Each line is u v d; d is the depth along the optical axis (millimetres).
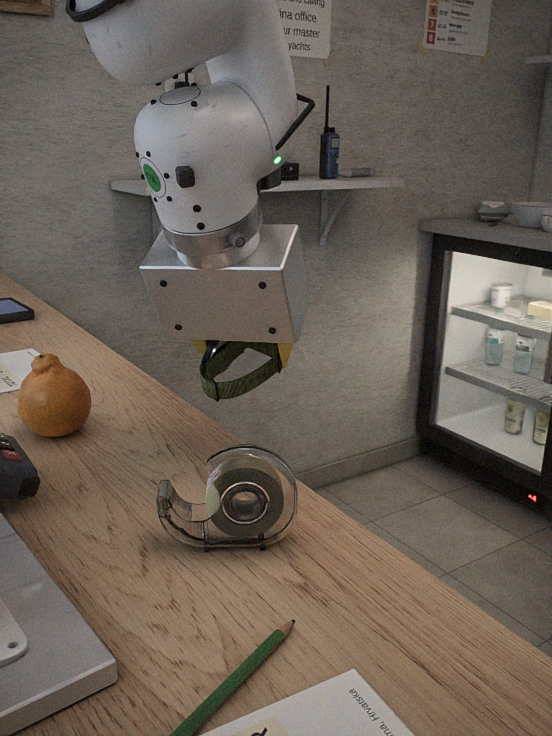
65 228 1695
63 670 357
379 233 2267
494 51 2325
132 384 813
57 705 349
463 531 2174
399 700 362
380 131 2151
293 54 1906
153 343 1918
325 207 2110
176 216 490
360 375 2402
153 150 460
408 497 2374
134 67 422
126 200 1761
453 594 447
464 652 397
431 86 2215
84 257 1742
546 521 2238
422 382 2539
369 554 489
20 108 1563
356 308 2304
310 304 2190
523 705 361
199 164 457
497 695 367
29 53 1542
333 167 1922
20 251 1651
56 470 603
